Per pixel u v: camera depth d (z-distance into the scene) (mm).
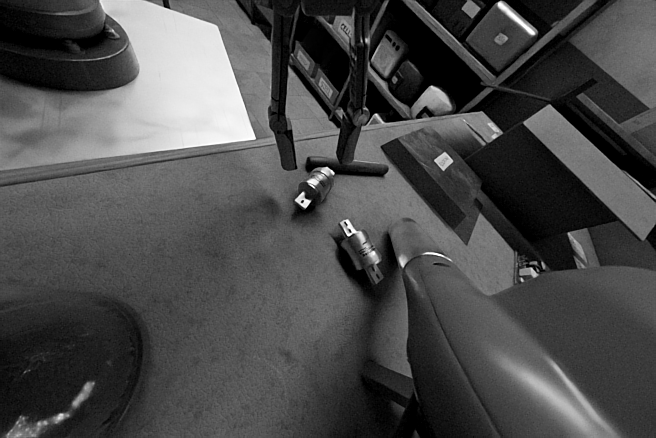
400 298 179
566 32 951
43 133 245
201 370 100
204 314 111
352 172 238
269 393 108
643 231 249
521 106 1156
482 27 912
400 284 187
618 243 571
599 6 861
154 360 95
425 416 56
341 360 132
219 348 107
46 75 260
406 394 98
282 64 83
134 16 412
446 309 64
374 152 284
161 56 392
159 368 94
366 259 151
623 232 595
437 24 1002
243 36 1874
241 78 1555
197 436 90
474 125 678
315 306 141
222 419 95
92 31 274
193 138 336
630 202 261
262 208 160
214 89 414
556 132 285
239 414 99
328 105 1778
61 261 97
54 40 255
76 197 111
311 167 201
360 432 118
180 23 469
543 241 425
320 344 131
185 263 119
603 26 876
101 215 112
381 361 144
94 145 264
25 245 94
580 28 916
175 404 91
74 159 246
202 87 402
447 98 1134
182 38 447
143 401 88
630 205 260
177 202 133
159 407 89
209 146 166
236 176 163
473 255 270
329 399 119
